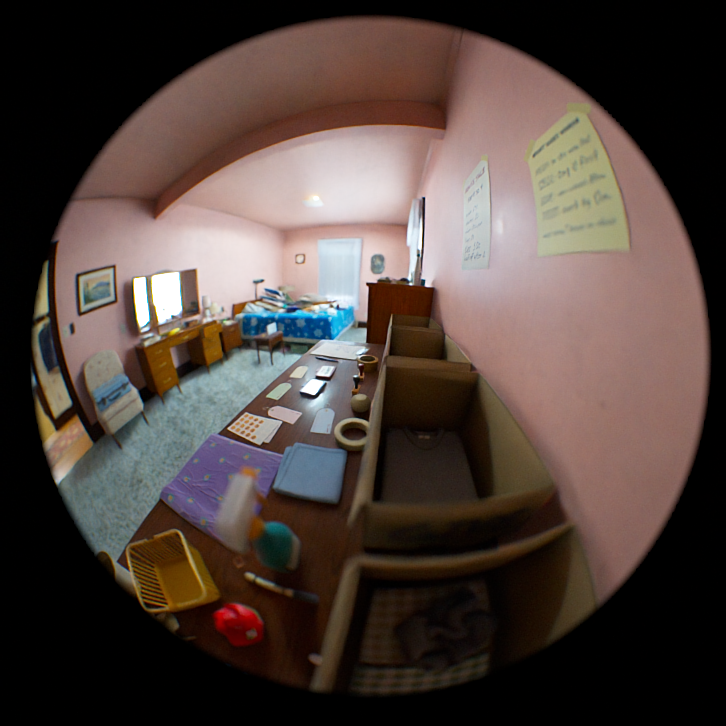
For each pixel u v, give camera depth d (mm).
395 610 104
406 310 1312
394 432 479
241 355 2865
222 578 104
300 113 550
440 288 1130
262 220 2977
